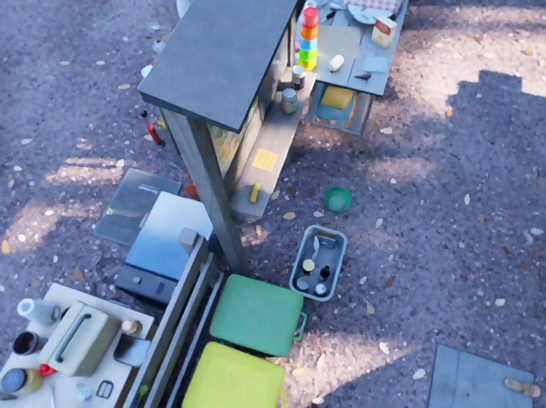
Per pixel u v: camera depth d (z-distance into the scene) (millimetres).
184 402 1591
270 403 1582
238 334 1696
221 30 970
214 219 1563
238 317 1724
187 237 1479
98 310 1485
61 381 1522
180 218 2135
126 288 1976
